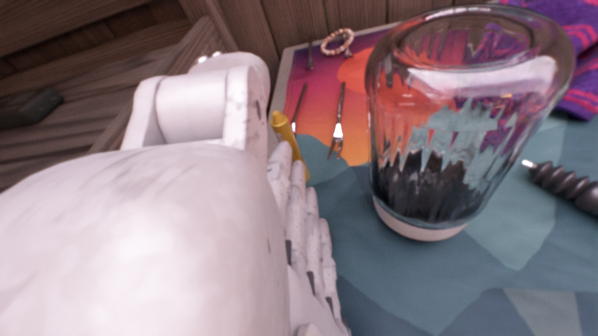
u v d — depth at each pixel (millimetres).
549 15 233
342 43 401
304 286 73
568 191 157
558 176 161
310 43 414
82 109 311
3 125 335
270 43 471
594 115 193
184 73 295
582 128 196
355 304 161
